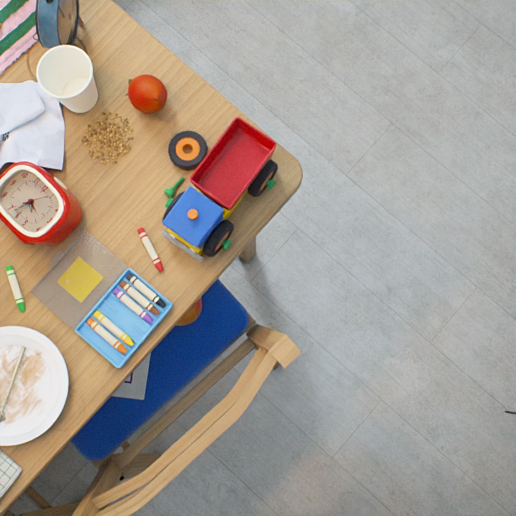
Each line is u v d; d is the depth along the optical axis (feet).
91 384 3.339
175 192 3.481
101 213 3.466
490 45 6.167
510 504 5.575
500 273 5.858
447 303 5.821
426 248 5.893
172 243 3.442
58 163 3.454
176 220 3.136
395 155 6.018
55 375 3.301
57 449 3.295
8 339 3.329
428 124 6.059
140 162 3.505
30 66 3.585
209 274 3.417
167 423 4.352
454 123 6.059
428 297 5.830
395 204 5.952
